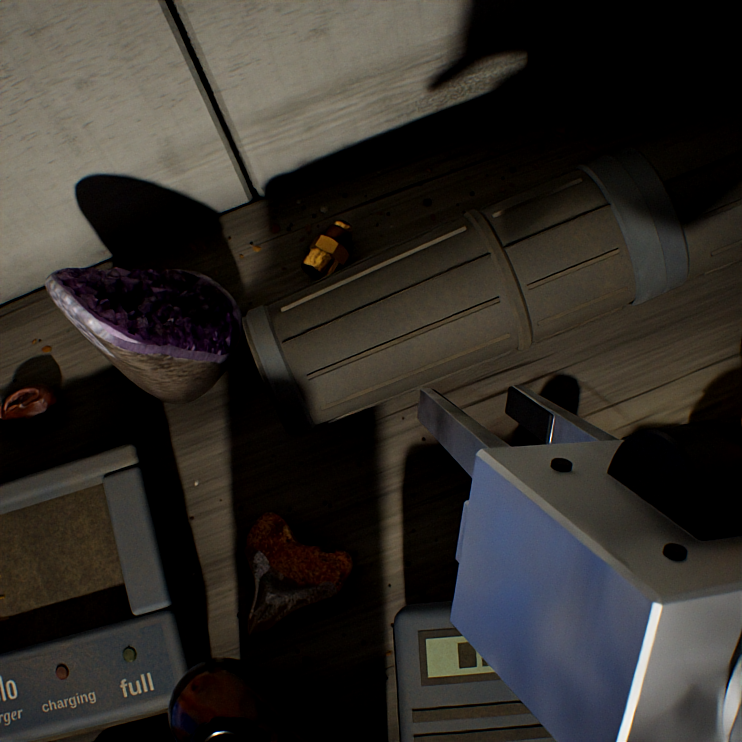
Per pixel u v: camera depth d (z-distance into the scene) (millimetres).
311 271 661
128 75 529
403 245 567
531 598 287
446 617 526
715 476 271
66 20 474
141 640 573
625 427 615
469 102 660
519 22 594
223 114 611
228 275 674
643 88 668
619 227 535
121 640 574
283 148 643
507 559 299
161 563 584
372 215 670
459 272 541
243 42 536
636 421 615
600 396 622
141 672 568
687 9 627
